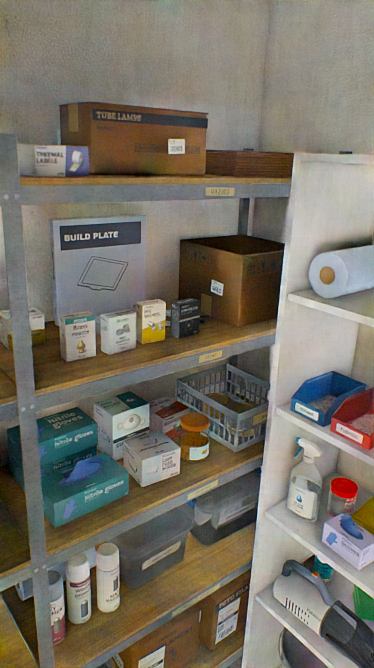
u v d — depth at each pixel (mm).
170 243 1589
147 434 1453
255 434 1631
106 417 1442
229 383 1941
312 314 1353
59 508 1192
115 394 1626
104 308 1428
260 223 1764
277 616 1528
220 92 1542
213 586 1579
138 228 1422
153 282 1591
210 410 1712
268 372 1866
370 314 1118
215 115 1555
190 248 1507
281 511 1485
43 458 1314
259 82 1624
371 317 1097
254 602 1605
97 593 1450
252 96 1623
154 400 1640
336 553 1336
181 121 1127
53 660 1234
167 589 1537
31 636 1373
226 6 1468
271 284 1433
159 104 1425
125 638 1387
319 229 1268
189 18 1406
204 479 1403
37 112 1227
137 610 1463
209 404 1588
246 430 1538
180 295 1590
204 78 1492
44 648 1203
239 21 1511
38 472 1049
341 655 1409
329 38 1432
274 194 1248
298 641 1765
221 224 1698
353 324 1495
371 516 1405
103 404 1476
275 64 1593
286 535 1609
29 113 1216
